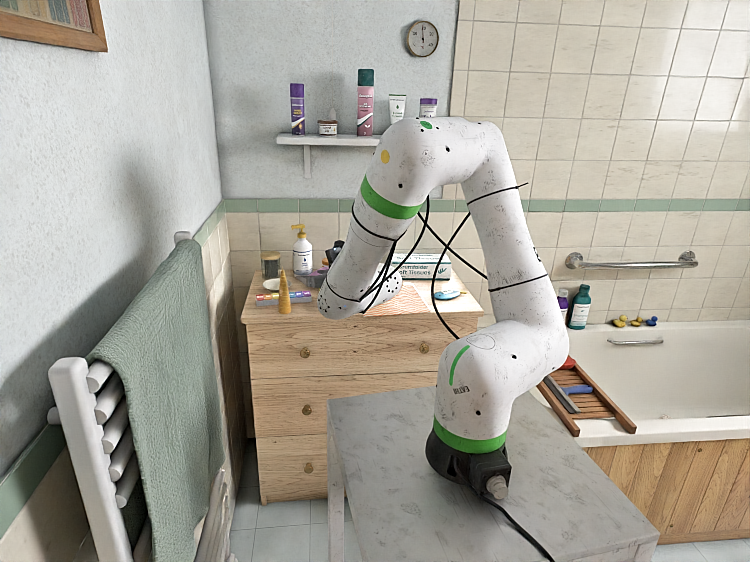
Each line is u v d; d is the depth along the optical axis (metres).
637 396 2.227
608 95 1.758
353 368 1.616
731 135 1.876
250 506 1.834
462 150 0.832
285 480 1.776
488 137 0.890
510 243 0.898
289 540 1.703
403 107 1.622
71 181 0.670
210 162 1.557
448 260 1.816
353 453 0.903
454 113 1.718
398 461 0.887
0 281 0.517
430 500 0.806
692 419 1.540
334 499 1.132
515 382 0.795
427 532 0.748
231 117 1.644
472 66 1.662
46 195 0.607
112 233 0.799
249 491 1.901
